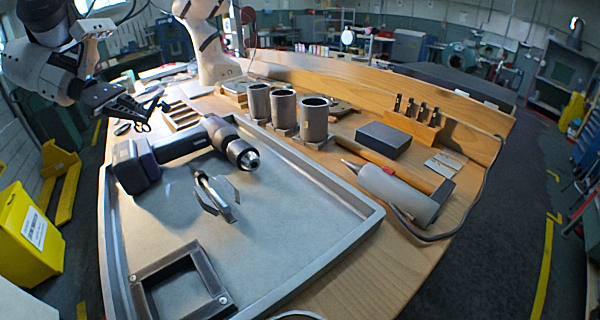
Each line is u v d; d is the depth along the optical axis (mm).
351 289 224
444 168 372
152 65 4493
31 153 1653
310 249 261
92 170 1983
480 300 890
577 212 1067
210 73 792
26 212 890
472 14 3775
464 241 1178
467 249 1133
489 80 1485
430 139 426
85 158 2217
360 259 251
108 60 3485
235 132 394
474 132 368
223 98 687
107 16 3165
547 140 2288
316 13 5534
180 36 4494
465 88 484
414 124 442
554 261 940
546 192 1442
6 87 1266
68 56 227
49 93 231
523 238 1124
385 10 5613
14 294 554
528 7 2563
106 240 247
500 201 1406
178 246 267
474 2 3544
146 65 4398
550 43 2532
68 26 215
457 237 1207
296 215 302
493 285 934
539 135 2398
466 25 4072
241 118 492
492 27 3566
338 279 234
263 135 433
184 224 295
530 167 1746
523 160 1847
